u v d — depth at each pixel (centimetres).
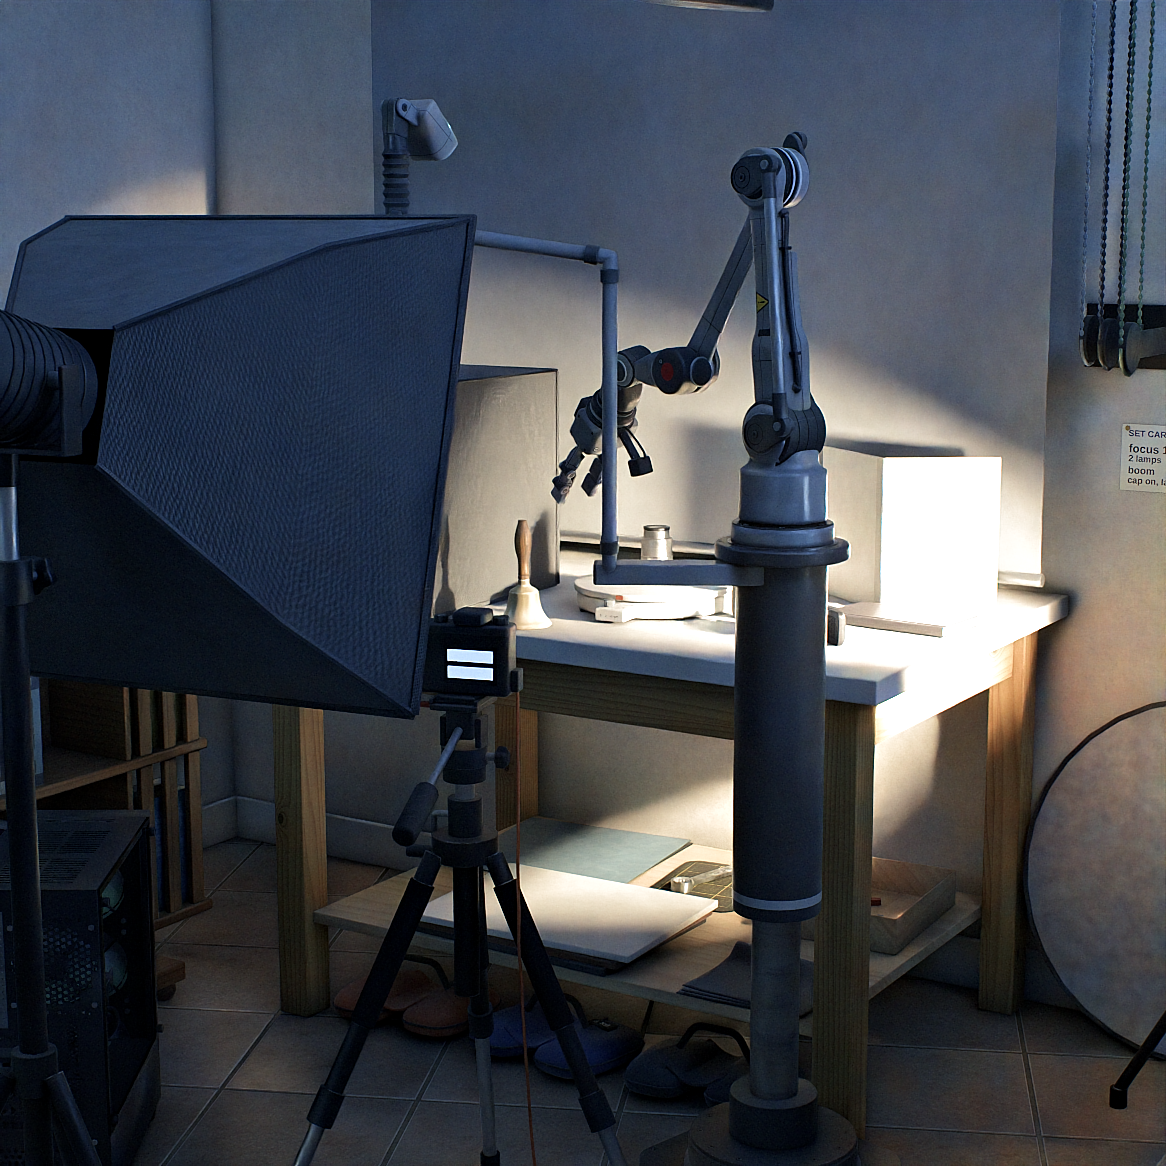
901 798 358.3
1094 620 335.0
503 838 379.6
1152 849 328.1
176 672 211.4
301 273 195.4
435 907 332.0
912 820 357.8
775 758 259.8
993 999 344.7
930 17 319.7
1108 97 315.2
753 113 338.2
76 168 388.8
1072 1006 345.7
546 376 336.6
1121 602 332.1
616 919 326.3
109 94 394.1
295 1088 315.2
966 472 319.1
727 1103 283.3
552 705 309.1
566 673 306.9
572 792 395.6
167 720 338.0
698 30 341.3
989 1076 319.3
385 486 201.5
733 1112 271.9
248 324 192.8
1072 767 335.8
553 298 364.2
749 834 263.1
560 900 335.4
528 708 311.6
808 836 262.7
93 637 209.4
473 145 368.5
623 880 355.5
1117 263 324.4
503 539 330.0
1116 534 330.9
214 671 208.4
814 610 257.9
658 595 314.0
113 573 197.2
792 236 337.7
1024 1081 317.4
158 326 188.7
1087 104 323.2
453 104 369.5
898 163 326.0
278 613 193.6
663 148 348.1
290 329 194.7
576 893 338.8
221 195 420.6
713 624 312.3
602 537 255.9
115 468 186.6
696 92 343.2
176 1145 296.2
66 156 386.4
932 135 322.3
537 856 368.9
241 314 192.5
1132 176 321.1
